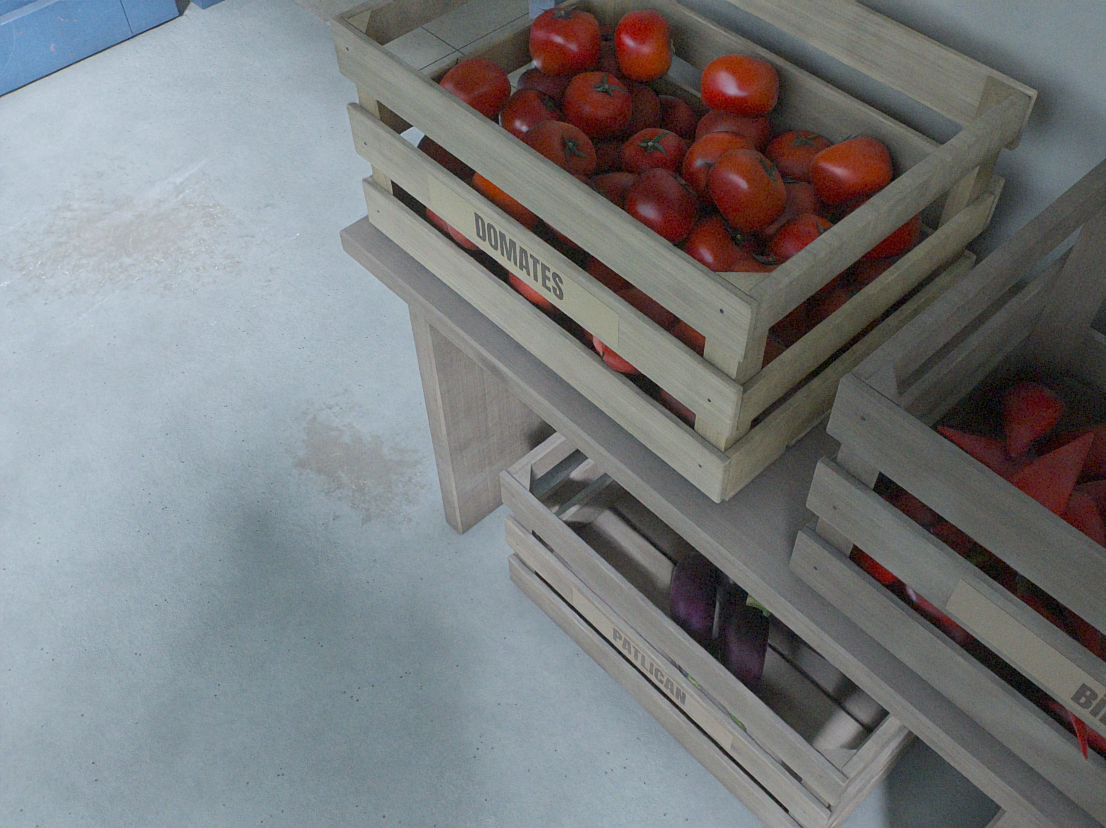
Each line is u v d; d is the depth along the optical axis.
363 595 1.362
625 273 0.796
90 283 1.708
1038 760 0.736
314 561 1.394
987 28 0.945
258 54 2.078
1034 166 0.985
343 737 1.250
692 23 1.071
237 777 1.224
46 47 2.004
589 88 1.032
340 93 1.998
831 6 0.936
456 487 1.332
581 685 1.284
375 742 1.246
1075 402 0.941
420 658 1.309
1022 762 0.762
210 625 1.341
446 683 1.289
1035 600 0.763
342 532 1.420
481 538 1.410
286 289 1.693
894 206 0.777
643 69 1.053
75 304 1.681
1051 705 0.734
